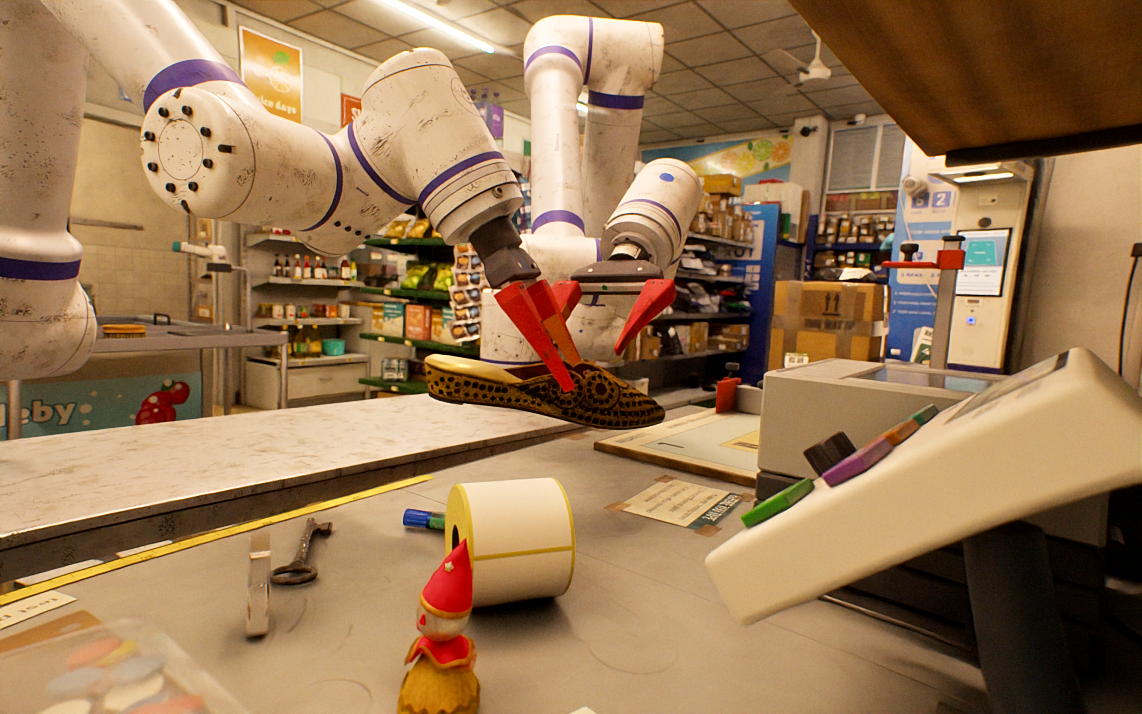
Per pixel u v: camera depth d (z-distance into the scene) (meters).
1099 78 0.756
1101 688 0.462
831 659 0.448
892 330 2.920
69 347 0.979
